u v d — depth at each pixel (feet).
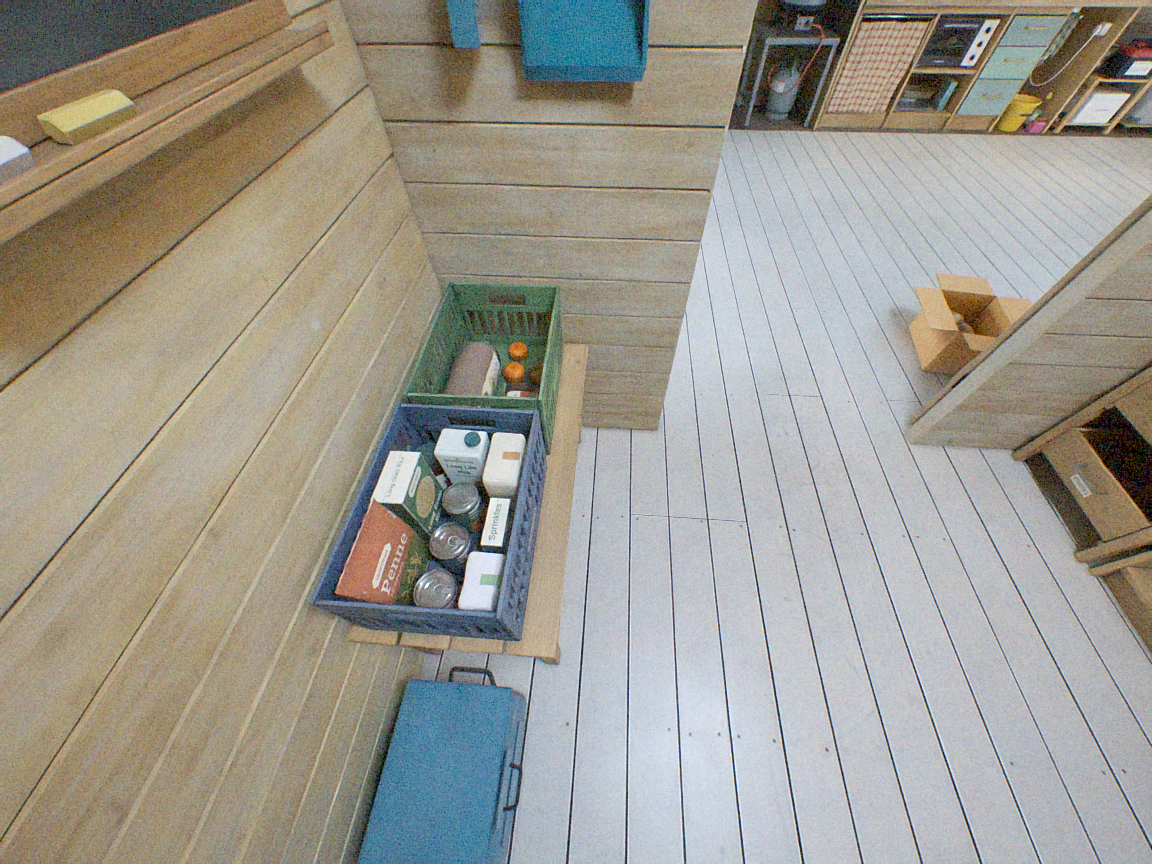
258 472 1.899
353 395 2.588
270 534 1.988
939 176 9.595
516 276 3.636
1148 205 3.077
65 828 1.265
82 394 1.248
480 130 2.720
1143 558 3.848
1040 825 3.159
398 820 2.491
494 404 2.846
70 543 1.246
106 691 1.352
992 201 8.883
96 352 1.276
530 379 3.697
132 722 1.434
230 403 1.739
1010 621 4.003
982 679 3.722
